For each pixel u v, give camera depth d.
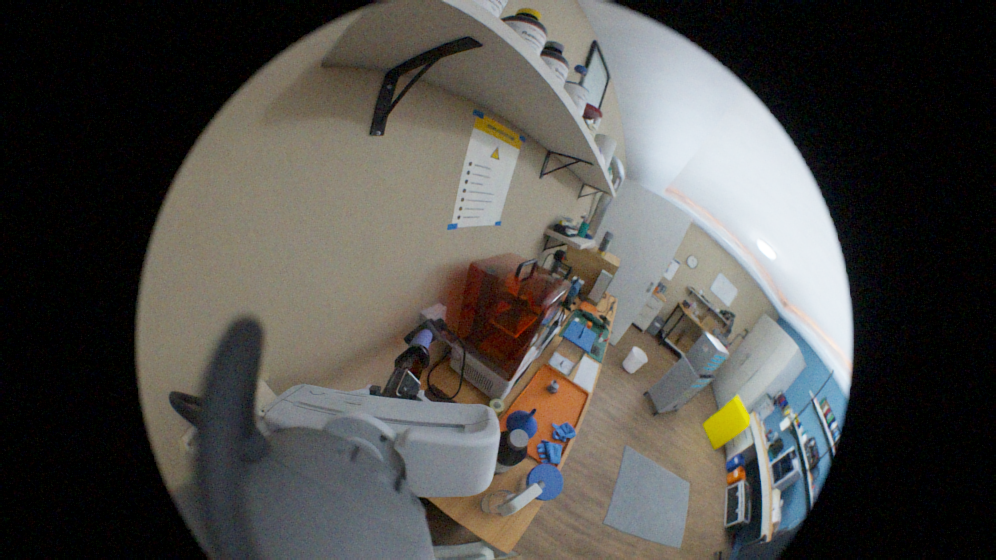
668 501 1.090
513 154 0.421
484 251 0.628
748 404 1.497
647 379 2.339
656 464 1.401
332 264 0.264
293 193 0.137
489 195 0.473
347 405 0.132
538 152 0.485
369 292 0.368
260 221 0.116
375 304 0.399
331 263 0.261
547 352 0.978
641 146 1.003
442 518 0.910
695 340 3.033
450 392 0.700
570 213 1.069
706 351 1.334
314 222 0.194
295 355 0.271
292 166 0.109
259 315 0.177
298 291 0.230
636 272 2.056
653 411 1.927
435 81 0.136
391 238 0.337
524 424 0.619
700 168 0.800
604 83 0.335
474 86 0.157
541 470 0.455
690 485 1.202
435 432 0.111
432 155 0.275
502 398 0.675
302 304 0.247
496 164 0.408
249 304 0.154
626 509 1.068
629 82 0.289
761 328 1.620
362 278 0.335
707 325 2.403
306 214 0.175
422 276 0.474
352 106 0.105
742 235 1.150
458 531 0.869
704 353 1.356
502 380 0.624
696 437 1.723
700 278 2.517
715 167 0.592
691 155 0.603
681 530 0.819
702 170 0.802
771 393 1.095
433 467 0.107
